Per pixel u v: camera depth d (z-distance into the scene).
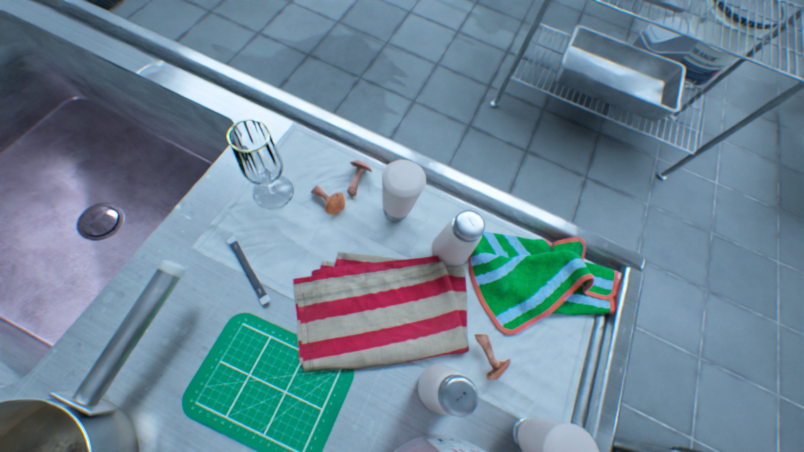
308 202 0.548
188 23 1.848
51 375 0.424
